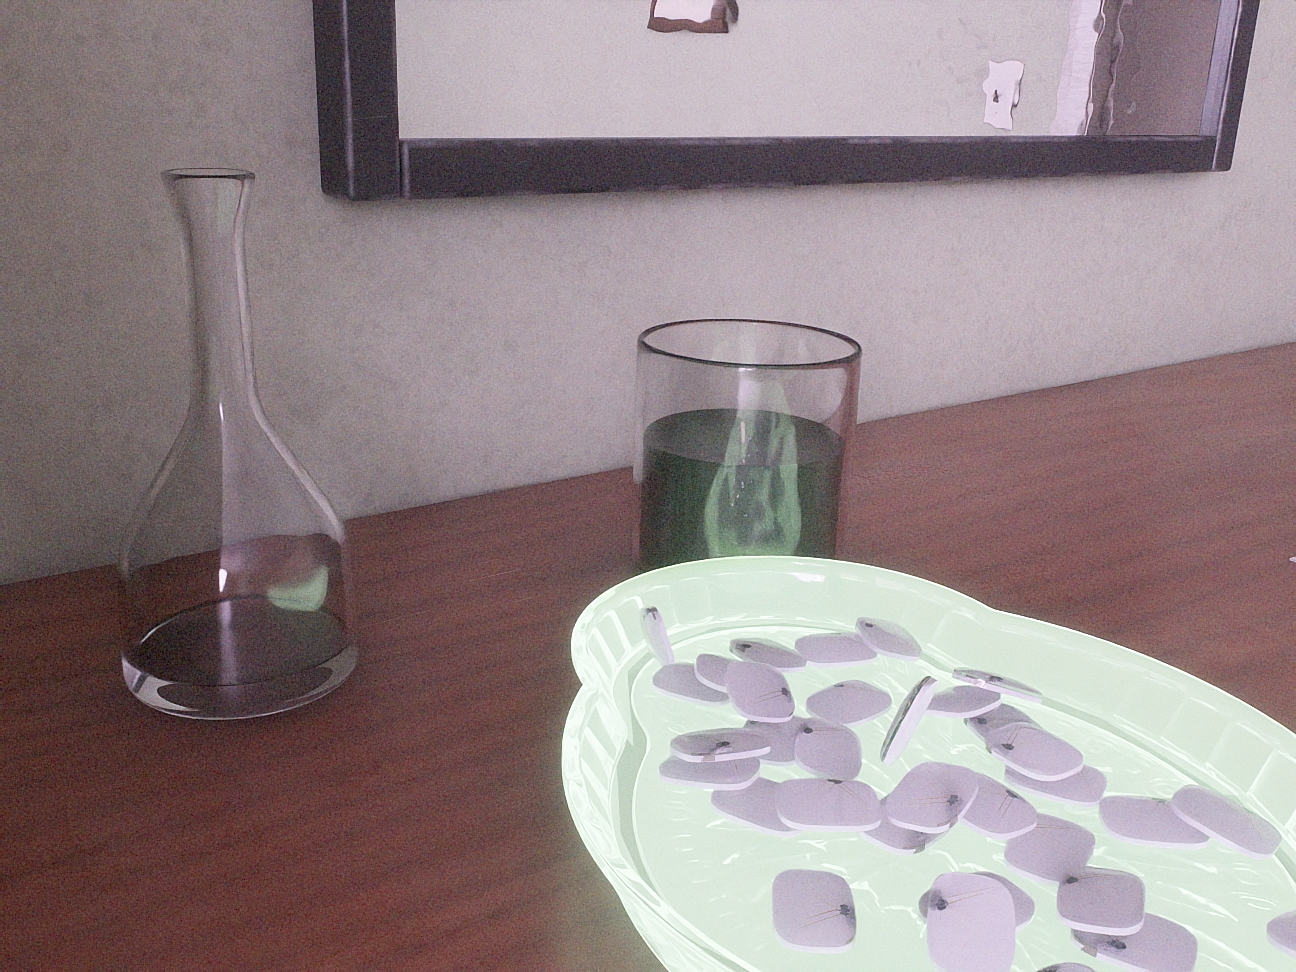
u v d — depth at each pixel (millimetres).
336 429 516
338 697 376
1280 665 419
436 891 290
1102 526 543
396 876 295
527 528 517
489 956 270
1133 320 835
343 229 494
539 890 292
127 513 474
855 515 546
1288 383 819
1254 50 832
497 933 277
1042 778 319
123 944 269
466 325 538
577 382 581
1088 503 572
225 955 267
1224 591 478
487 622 429
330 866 298
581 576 471
